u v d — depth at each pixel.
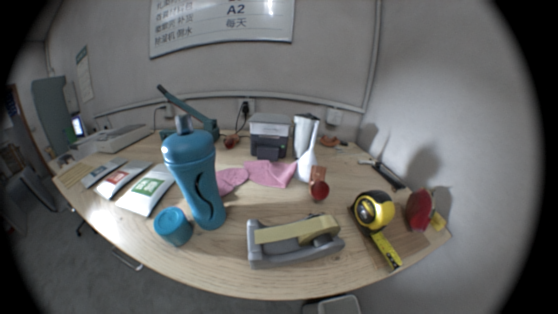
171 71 0.505
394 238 0.158
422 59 0.192
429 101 0.216
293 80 0.555
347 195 0.281
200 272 0.120
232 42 0.453
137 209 0.167
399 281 0.223
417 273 0.173
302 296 0.106
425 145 0.253
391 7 0.199
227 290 0.107
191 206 0.150
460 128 0.123
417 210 0.156
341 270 0.132
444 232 0.129
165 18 0.315
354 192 0.291
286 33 0.419
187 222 0.161
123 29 0.272
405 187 0.299
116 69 0.415
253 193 0.273
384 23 0.285
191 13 0.330
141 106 0.597
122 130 0.426
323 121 0.659
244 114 0.624
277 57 0.497
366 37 0.381
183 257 0.132
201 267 0.126
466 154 0.110
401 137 0.363
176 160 0.104
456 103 0.122
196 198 0.140
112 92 0.500
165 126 0.686
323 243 0.129
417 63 0.218
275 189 0.290
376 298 0.275
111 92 0.498
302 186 0.306
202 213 0.157
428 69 0.184
